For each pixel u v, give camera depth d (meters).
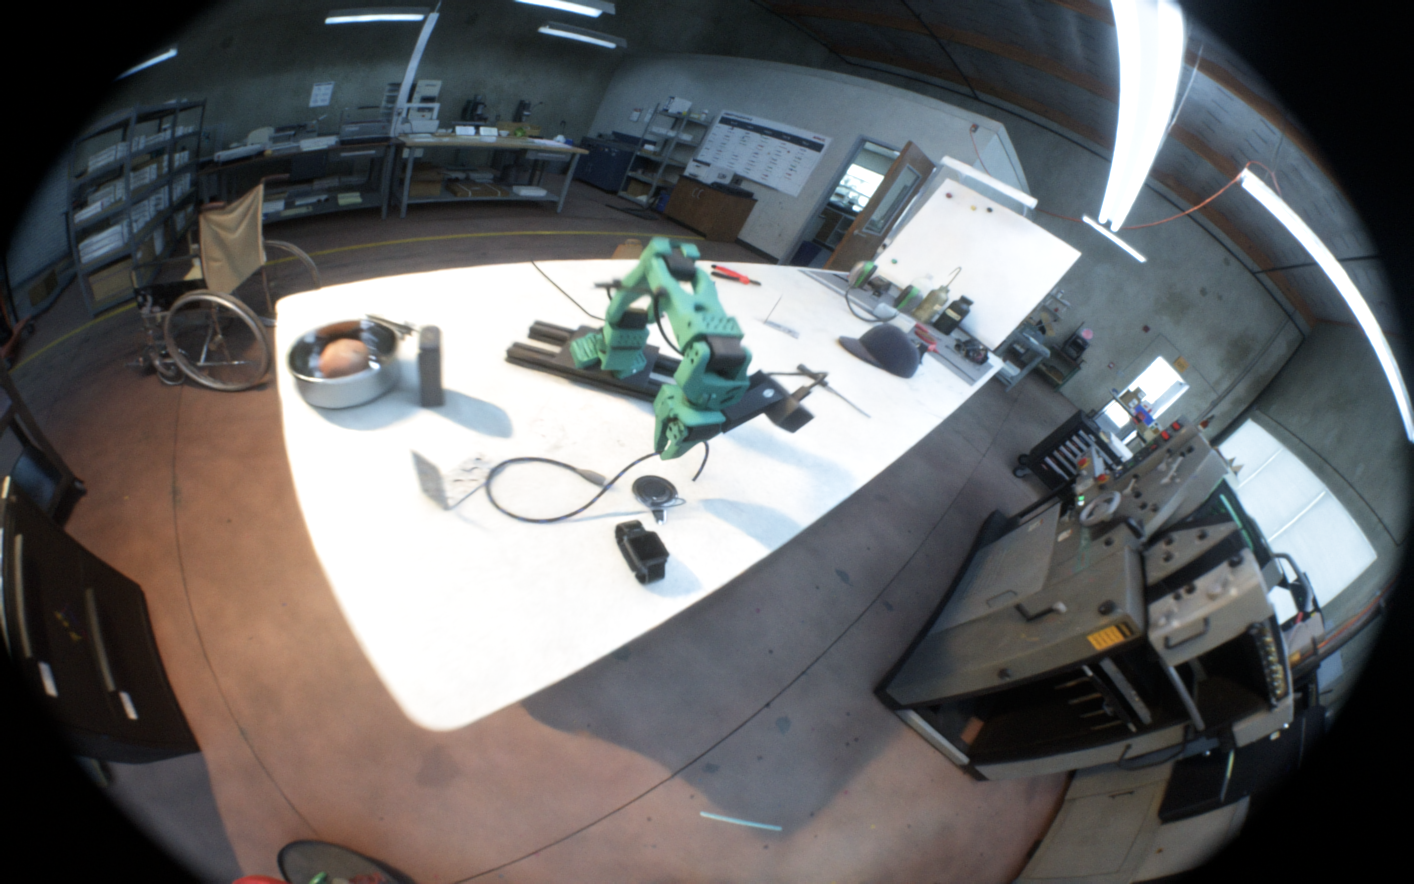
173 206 1.308
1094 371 5.889
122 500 0.666
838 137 3.472
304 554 0.992
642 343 0.535
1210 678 0.425
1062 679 1.086
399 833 0.488
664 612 0.405
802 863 0.693
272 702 0.618
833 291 1.462
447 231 2.944
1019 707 1.135
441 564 0.360
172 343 0.909
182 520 0.807
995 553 1.676
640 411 0.616
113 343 0.930
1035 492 2.898
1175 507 0.731
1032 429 4.007
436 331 0.429
